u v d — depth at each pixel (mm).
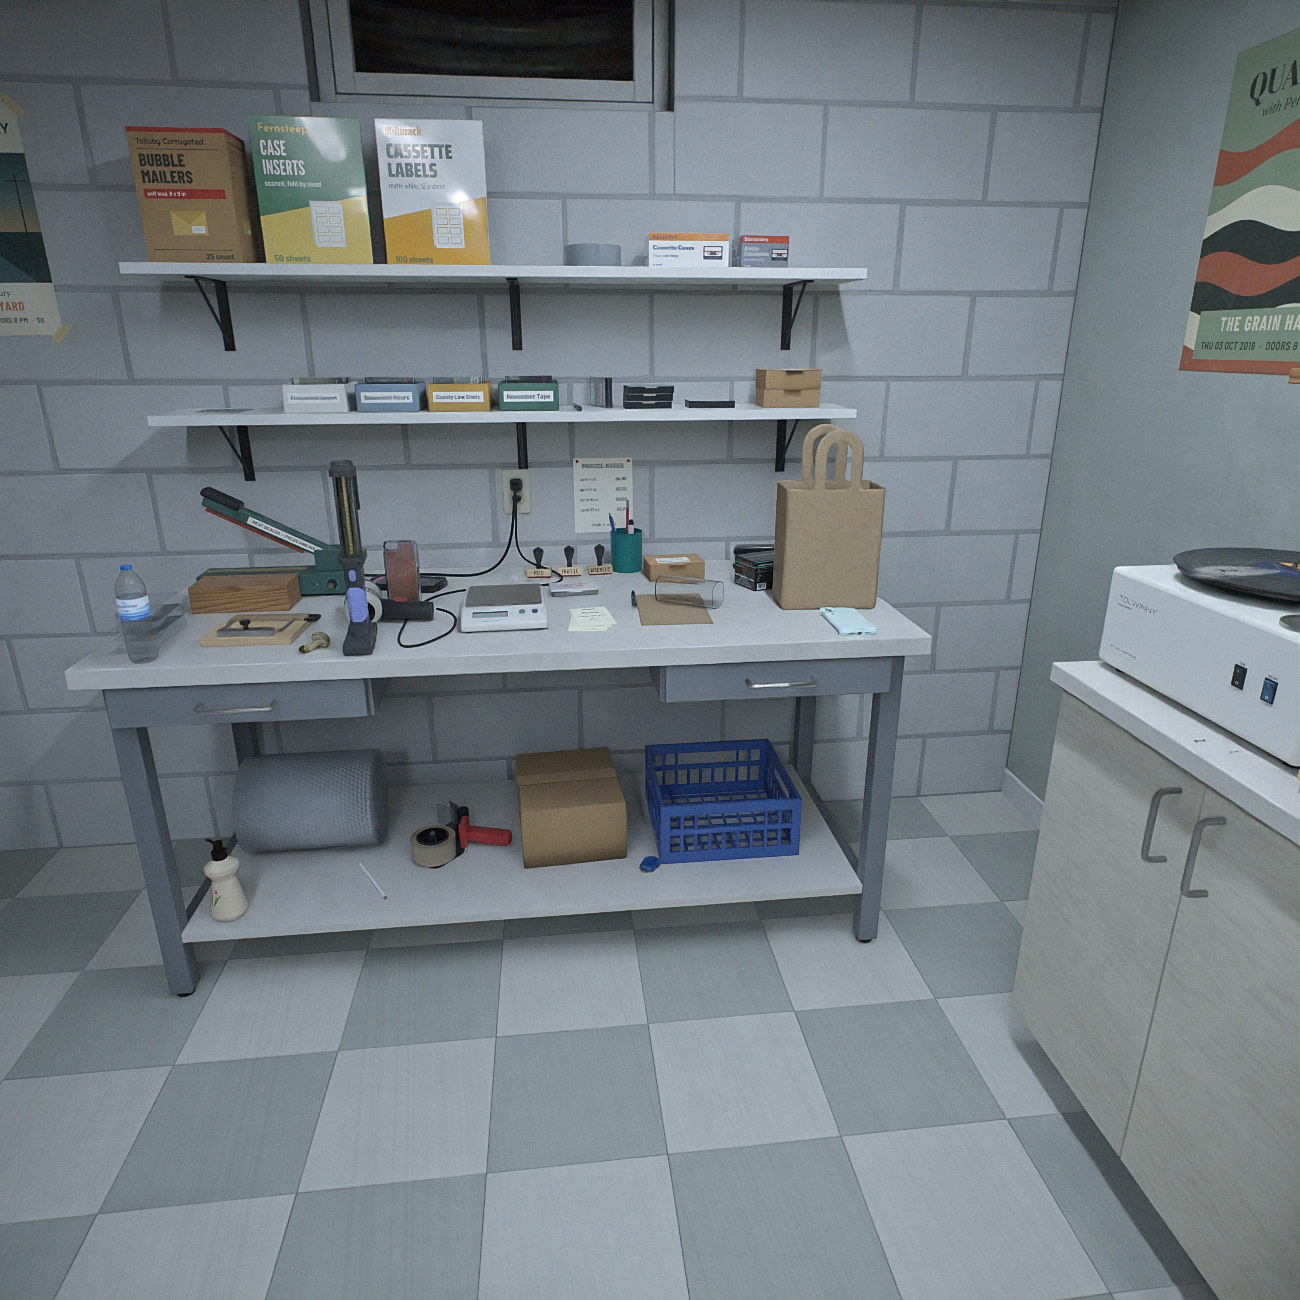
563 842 2010
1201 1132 1196
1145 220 1956
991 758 2646
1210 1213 1185
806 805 2293
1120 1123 1373
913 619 2465
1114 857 1362
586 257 1900
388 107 1915
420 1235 1357
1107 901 1384
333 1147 1505
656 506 2274
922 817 2546
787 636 1722
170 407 2061
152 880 1749
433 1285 1285
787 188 2062
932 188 2101
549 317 2093
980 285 2187
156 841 1722
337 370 2077
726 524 2312
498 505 2226
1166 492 1924
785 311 2148
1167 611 1278
